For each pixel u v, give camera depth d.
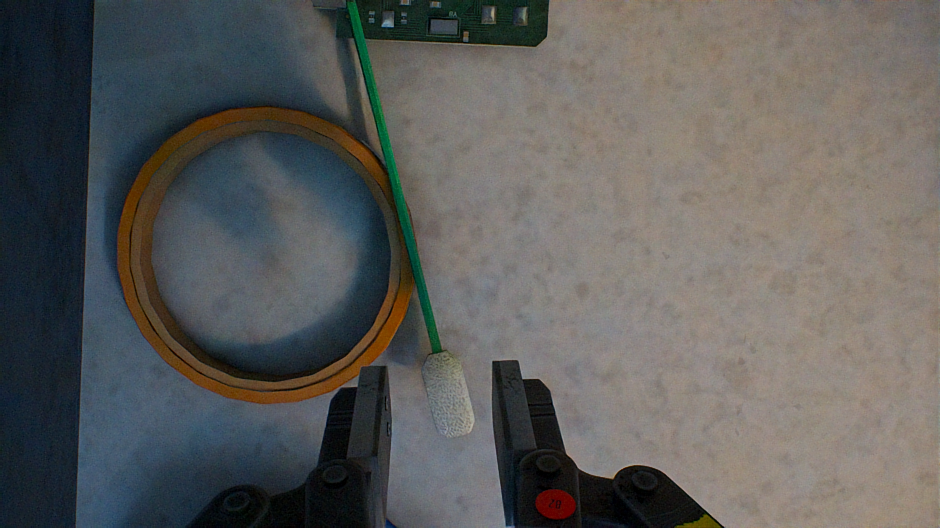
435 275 0.217
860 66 0.208
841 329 0.217
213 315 0.220
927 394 0.218
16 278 0.329
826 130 0.210
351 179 0.215
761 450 0.221
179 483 0.226
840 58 0.208
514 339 0.219
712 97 0.210
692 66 0.209
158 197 0.213
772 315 0.217
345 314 0.219
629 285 0.216
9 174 0.317
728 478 0.222
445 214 0.215
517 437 0.154
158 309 0.215
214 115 0.206
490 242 0.216
